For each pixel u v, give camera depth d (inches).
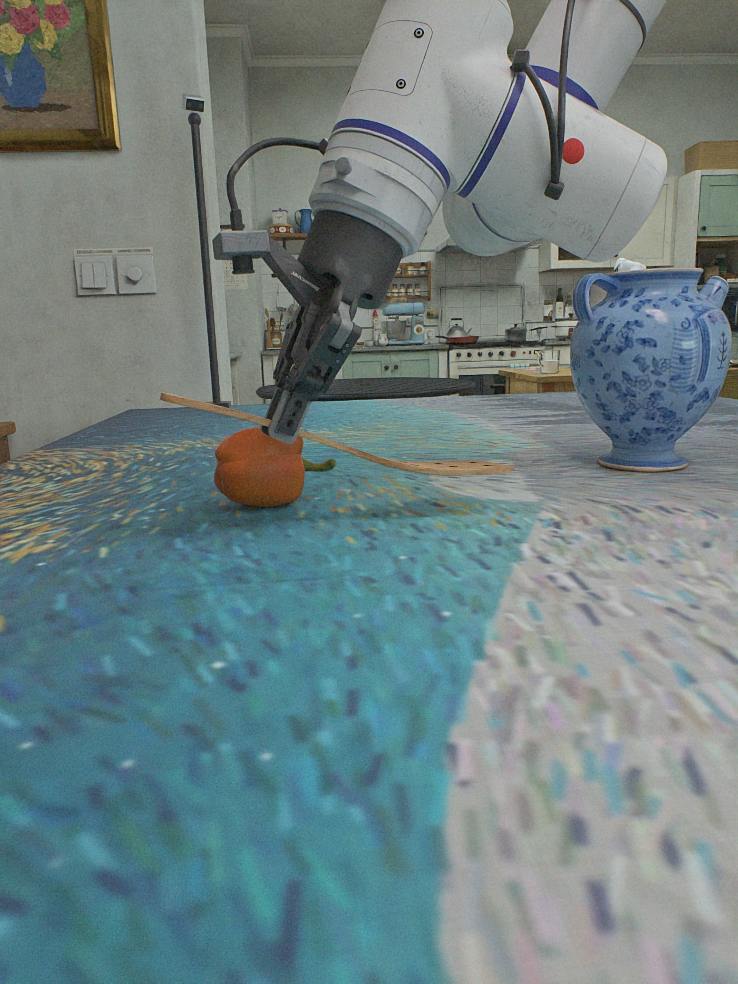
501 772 9.83
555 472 30.23
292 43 204.94
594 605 15.63
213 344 62.56
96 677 13.01
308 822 8.95
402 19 19.85
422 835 8.65
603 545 19.91
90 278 64.02
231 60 194.92
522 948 7.03
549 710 11.39
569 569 18.02
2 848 8.66
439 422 48.27
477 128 20.25
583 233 21.94
